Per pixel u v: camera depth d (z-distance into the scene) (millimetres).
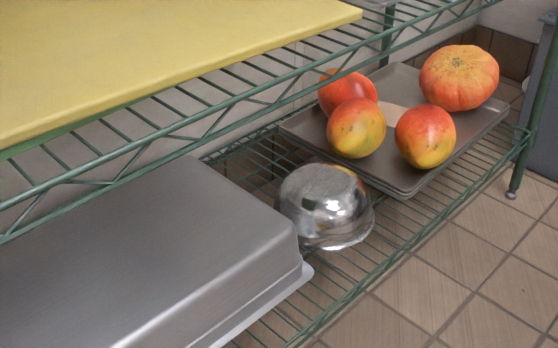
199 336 756
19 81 463
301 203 941
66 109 426
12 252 780
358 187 970
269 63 1248
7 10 602
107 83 461
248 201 887
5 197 907
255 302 819
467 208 1357
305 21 583
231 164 1286
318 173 993
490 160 1529
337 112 1078
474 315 1085
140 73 477
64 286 732
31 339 660
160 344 704
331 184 968
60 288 729
